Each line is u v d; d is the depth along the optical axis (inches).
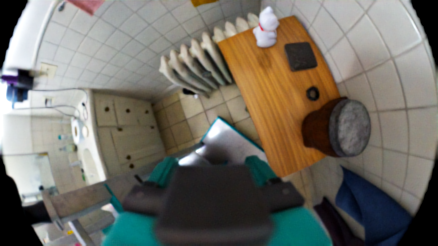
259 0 21.02
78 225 3.97
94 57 17.38
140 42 21.47
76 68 15.99
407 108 2.78
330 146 7.73
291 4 13.64
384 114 6.00
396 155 4.17
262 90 14.89
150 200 2.10
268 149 14.48
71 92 19.98
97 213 22.83
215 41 23.11
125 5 12.32
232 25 21.67
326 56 13.05
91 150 22.19
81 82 20.17
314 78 13.40
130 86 34.29
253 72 15.19
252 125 45.51
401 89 3.24
